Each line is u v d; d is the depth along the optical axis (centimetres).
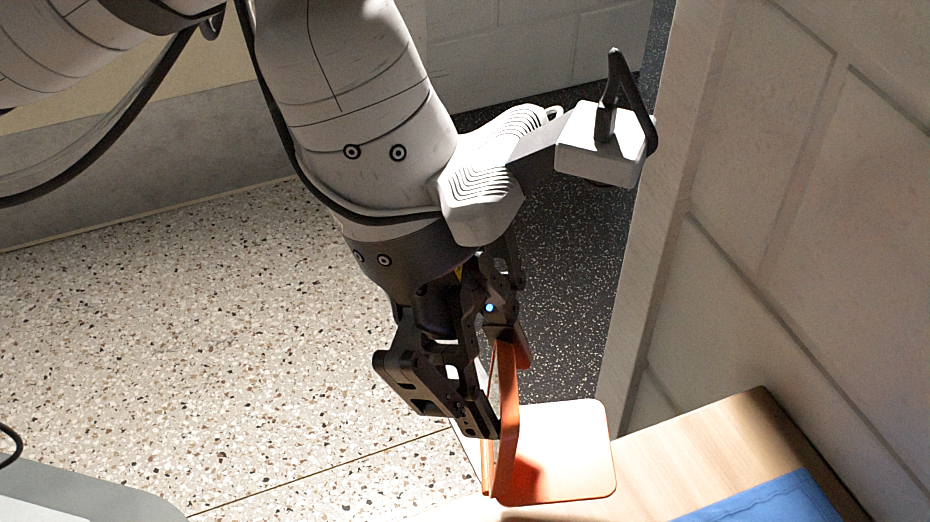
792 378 67.7
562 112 47.9
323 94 41.1
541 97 221.5
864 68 53.6
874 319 57.9
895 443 59.8
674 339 82.6
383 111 42.2
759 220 66.4
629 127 40.9
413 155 43.6
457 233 42.2
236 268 179.7
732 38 63.6
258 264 180.6
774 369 69.5
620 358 91.2
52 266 178.2
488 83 213.2
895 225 54.1
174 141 178.4
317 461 150.8
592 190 199.1
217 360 164.2
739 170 67.0
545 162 41.7
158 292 174.7
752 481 64.8
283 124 45.2
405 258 46.2
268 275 178.7
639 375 90.4
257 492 146.5
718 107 67.3
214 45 168.4
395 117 42.6
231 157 186.5
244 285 176.7
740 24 62.4
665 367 85.6
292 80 41.0
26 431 152.4
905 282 54.6
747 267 70.0
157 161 179.8
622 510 62.9
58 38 39.9
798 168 61.5
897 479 59.9
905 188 52.6
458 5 195.4
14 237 177.7
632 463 65.5
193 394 158.9
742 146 65.9
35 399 156.9
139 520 109.8
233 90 176.3
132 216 186.2
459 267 50.9
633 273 83.8
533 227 190.5
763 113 62.7
